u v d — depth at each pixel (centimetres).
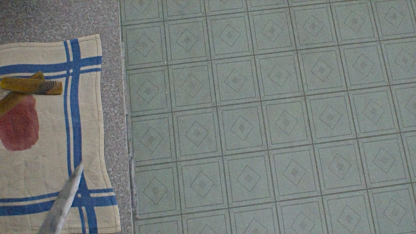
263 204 257.0
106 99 164.0
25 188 155.0
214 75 277.4
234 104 272.6
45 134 160.1
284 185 260.1
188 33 284.7
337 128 269.5
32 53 168.3
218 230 252.9
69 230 151.4
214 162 263.1
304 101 273.7
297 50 282.6
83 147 159.1
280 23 287.4
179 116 270.2
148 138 266.3
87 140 159.7
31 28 171.1
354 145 266.9
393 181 261.5
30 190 154.8
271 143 266.5
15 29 170.9
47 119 161.6
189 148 265.1
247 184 259.9
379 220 255.4
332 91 275.7
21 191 154.7
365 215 256.1
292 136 267.8
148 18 287.1
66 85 165.1
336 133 268.7
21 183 155.4
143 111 270.7
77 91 164.6
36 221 152.0
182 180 260.0
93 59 167.9
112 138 160.2
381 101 274.4
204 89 274.9
